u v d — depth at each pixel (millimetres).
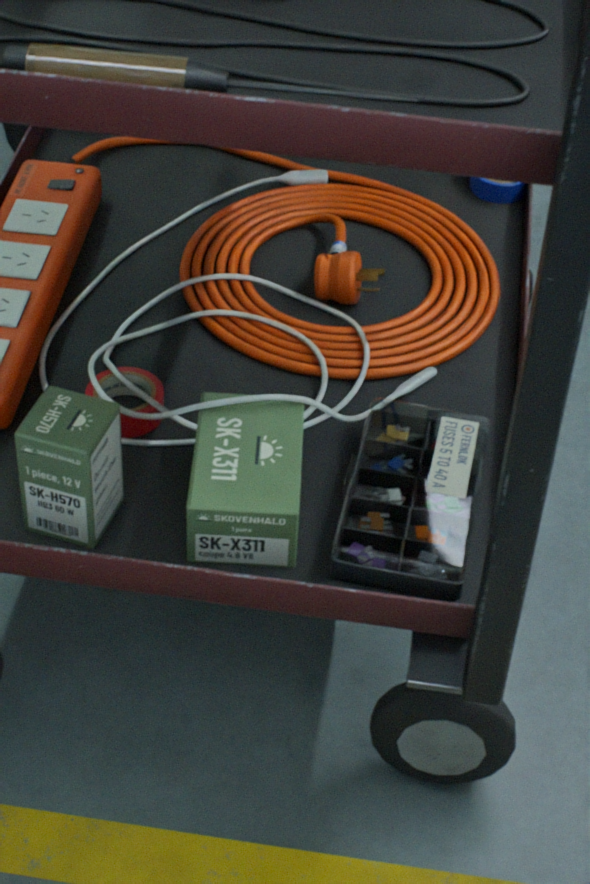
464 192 1306
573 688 1116
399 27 824
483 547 987
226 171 1314
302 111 712
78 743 1060
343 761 1058
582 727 1089
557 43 819
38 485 948
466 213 1281
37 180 1229
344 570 950
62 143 1337
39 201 1206
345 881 986
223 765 1052
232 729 1075
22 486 953
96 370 1105
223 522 940
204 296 1165
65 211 1195
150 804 1025
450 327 1150
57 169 1243
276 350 1120
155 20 818
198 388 1095
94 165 1312
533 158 711
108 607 1156
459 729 994
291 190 1284
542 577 1199
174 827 1012
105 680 1103
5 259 1141
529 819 1029
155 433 1056
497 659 903
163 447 1046
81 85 720
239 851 1000
